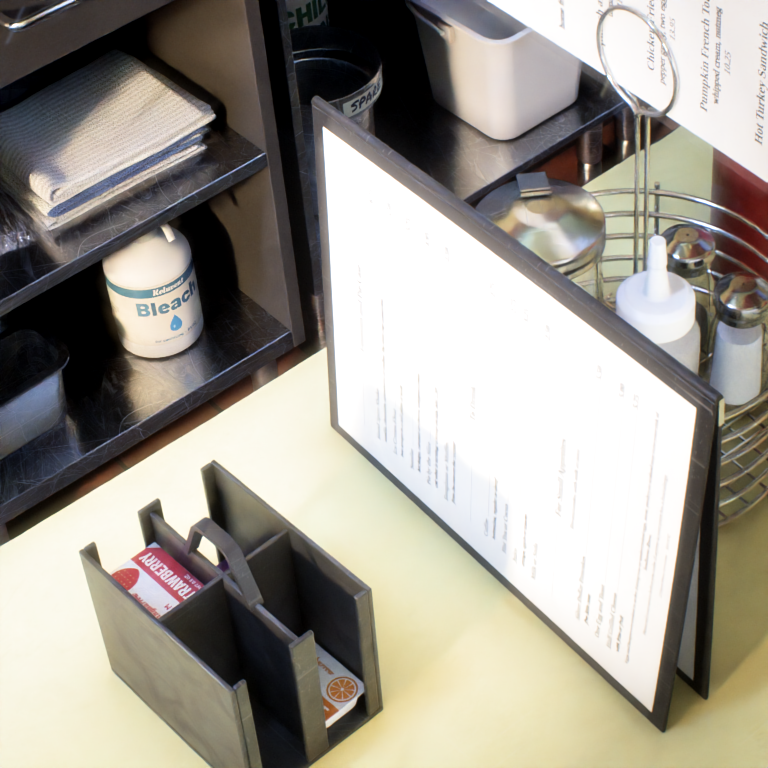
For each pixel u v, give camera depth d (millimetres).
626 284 928
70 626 1016
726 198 1082
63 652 1003
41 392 2217
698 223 1065
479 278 879
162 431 2462
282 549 920
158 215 2098
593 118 2549
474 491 971
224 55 2118
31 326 2263
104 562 1048
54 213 2090
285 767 917
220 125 2203
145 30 2270
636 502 834
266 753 926
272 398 1125
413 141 2575
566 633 942
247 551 975
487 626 967
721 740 883
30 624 1022
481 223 859
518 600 976
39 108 2210
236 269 2385
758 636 926
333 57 2481
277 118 2232
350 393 1056
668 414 783
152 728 954
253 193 2232
